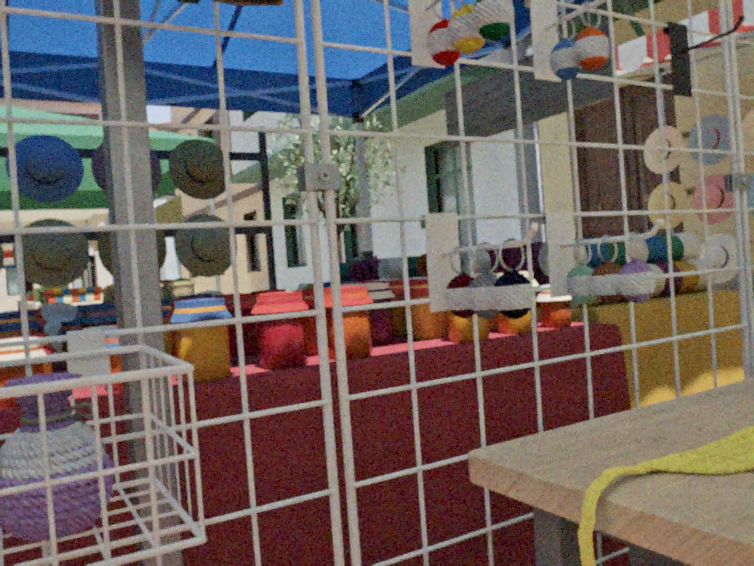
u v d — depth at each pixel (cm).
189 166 335.0
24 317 44.4
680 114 561.8
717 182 440.3
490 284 54.7
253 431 100.7
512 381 126.7
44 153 298.6
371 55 392.5
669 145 464.7
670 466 45.8
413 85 375.2
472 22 54.2
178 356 103.4
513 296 51.7
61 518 36.2
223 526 97.6
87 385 33.5
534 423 128.1
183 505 94.8
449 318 132.0
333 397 107.6
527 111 296.6
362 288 118.5
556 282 68.2
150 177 54.3
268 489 101.3
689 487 42.9
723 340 208.3
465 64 335.2
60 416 38.2
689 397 68.8
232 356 133.5
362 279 305.0
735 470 44.8
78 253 314.0
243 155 359.8
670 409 64.3
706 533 36.1
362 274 303.8
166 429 42.4
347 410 56.3
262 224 52.7
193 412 36.3
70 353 45.0
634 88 611.8
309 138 55.1
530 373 128.6
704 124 444.1
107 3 52.8
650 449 51.9
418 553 59.3
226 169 51.8
